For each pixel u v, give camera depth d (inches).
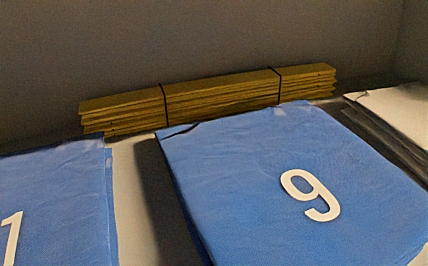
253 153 12.52
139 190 12.80
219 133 14.20
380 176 10.24
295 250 7.92
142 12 15.10
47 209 8.86
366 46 21.42
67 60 15.03
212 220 9.08
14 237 7.51
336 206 9.39
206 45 17.39
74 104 16.55
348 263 7.31
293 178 10.97
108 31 15.03
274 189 10.48
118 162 14.42
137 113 15.89
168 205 12.07
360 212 9.01
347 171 10.92
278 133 13.83
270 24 17.91
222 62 18.34
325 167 11.32
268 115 15.45
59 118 16.65
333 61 21.12
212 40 17.34
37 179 10.48
